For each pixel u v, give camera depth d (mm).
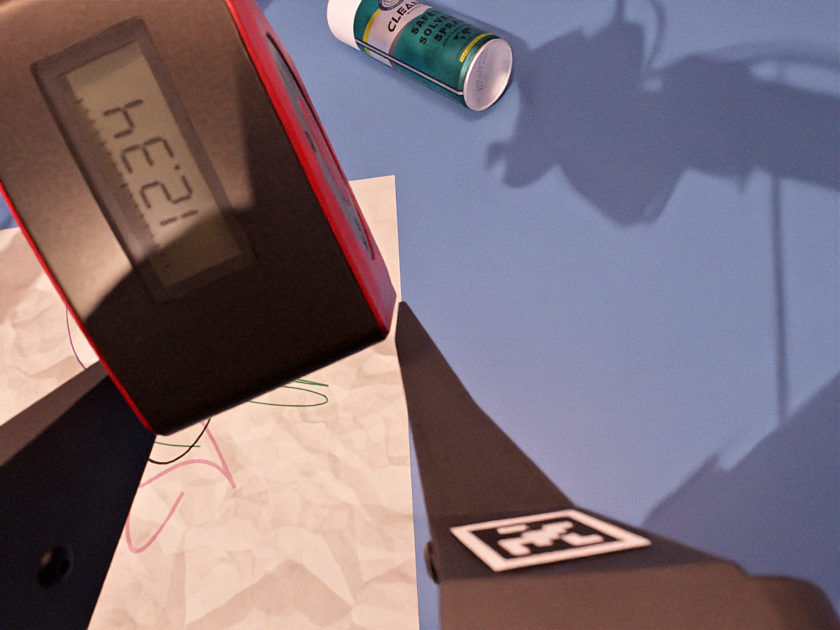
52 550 87
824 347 363
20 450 82
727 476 332
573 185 455
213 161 78
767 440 339
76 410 92
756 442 340
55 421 88
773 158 444
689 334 379
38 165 77
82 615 94
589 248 423
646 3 557
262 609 327
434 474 68
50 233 79
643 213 433
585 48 536
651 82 502
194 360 84
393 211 465
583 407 363
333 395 389
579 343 386
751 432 343
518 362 385
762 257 401
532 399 370
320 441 374
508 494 64
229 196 79
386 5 503
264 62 79
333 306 84
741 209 424
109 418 100
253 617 326
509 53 482
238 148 78
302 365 86
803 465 330
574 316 397
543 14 569
